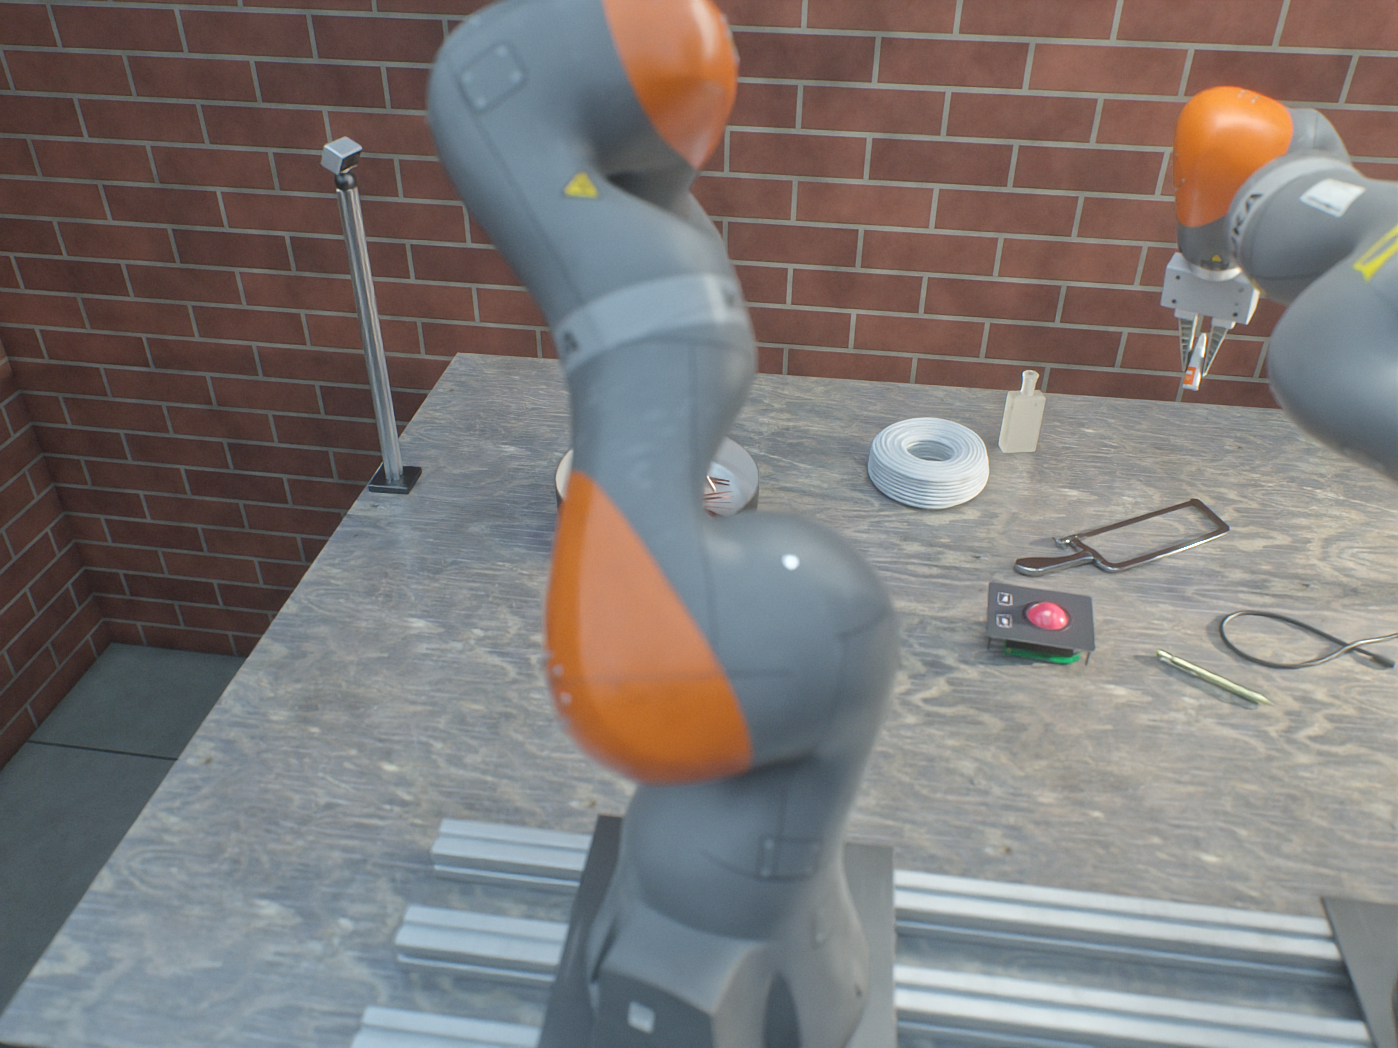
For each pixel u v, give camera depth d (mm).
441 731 1278
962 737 1274
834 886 877
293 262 2093
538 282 793
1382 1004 960
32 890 2154
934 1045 977
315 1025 989
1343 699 1327
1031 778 1225
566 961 989
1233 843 1155
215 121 1965
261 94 1927
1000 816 1182
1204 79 1697
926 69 1747
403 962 1026
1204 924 1037
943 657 1383
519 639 1406
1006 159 1803
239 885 1108
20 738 2447
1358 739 1275
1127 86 1718
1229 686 1332
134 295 2183
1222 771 1235
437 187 1971
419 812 1183
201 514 2464
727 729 708
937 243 1894
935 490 1621
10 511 2357
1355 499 1670
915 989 983
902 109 1785
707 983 808
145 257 2134
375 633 1414
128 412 2341
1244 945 1013
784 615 711
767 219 1915
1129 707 1314
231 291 2147
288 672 1355
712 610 703
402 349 2161
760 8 1735
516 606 1458
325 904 1090
